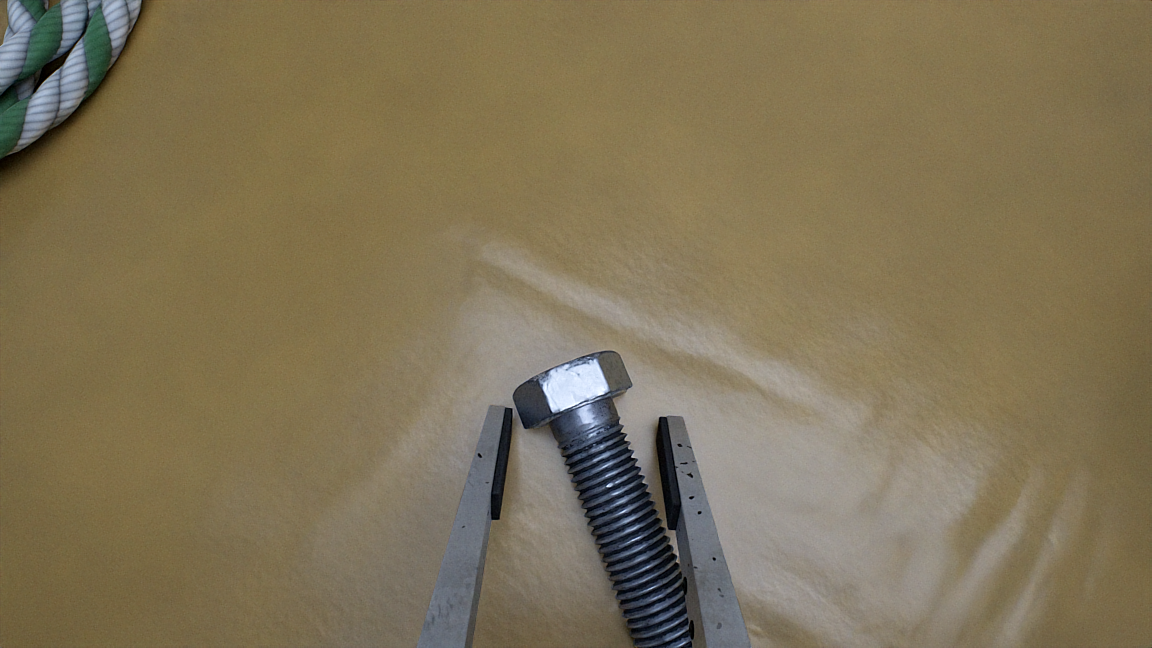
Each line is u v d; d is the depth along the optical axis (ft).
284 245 0.660
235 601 0.576
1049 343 0.637
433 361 0.631
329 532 0.591
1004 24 0.728
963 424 0.617
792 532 0.592
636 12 0.731
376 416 0.617
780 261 0.657
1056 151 0.689
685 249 0.660
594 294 0.648
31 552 0.586
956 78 0.711
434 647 0.385
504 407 0.585
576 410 0.545
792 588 0.580
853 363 0.631
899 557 0.587
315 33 0.723
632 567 0.523
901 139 0.692
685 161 0.685
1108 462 0.608
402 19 0.728
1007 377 0.628
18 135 0.646
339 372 0.628
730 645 0.396
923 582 0.582
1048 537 0.591
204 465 0.606
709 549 0.459
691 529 0.473
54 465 0.605
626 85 0.708
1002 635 0.571
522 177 0.680
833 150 0.688
